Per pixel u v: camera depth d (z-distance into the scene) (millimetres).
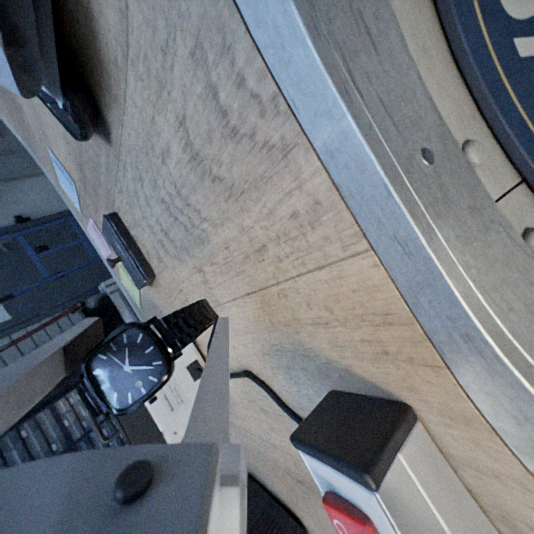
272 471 433
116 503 57
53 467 65
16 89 241
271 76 138
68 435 2207
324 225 153
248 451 490
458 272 123
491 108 231
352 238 144
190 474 61
